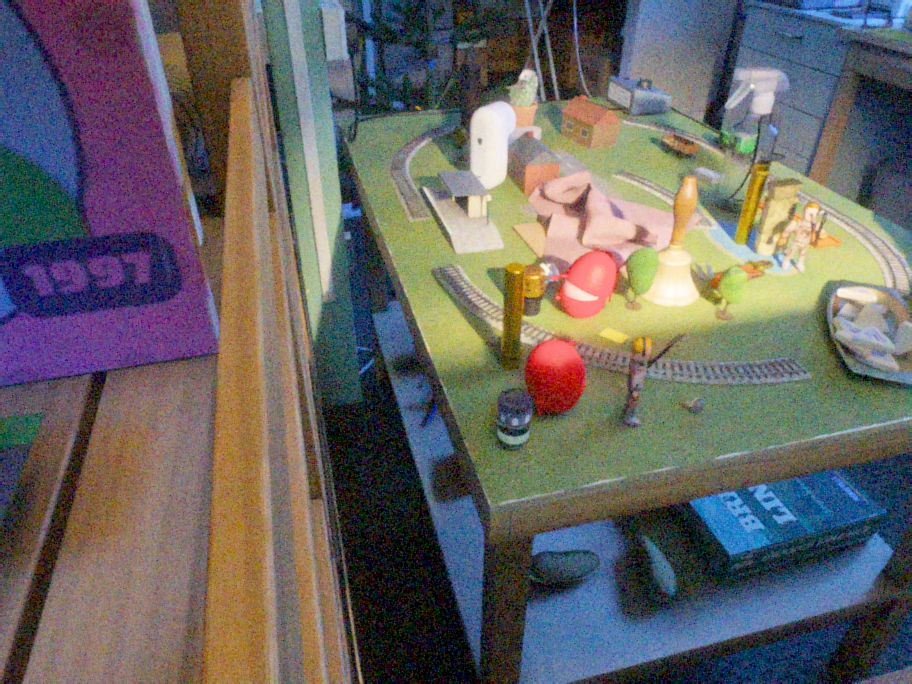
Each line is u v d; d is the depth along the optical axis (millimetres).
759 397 710
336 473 1594
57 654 166
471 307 854
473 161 1158
